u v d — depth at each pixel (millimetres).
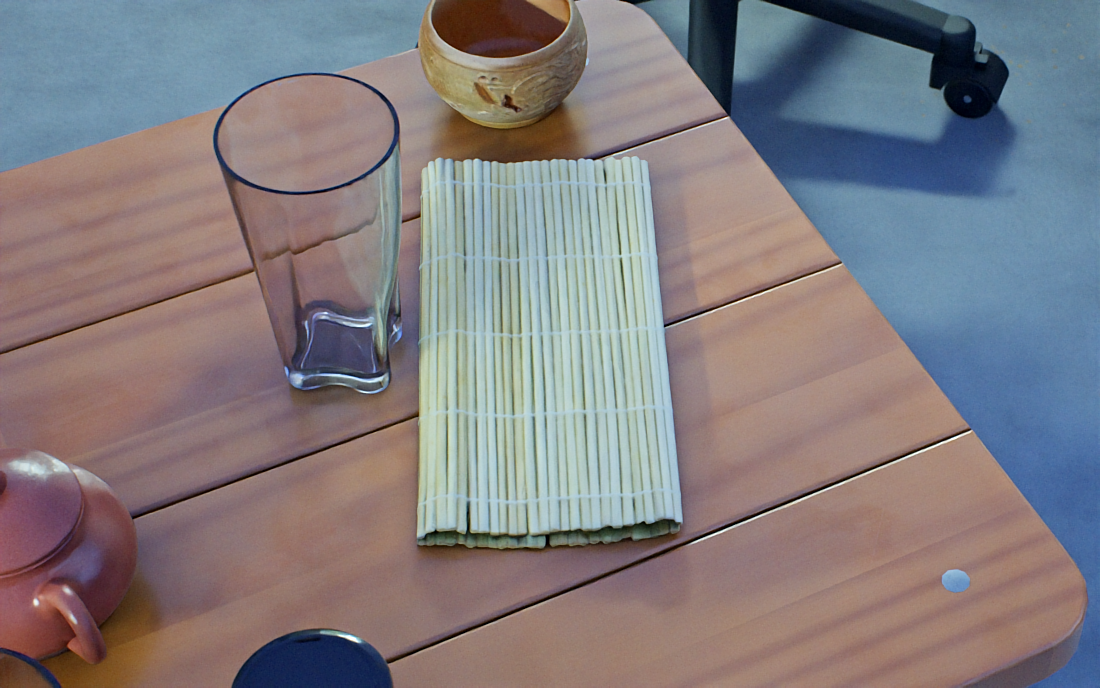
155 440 1017
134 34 2379
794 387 1056
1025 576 987
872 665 951
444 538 981
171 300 1076
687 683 941
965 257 2209
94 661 895
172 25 2392
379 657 834
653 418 1025
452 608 961
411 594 965
